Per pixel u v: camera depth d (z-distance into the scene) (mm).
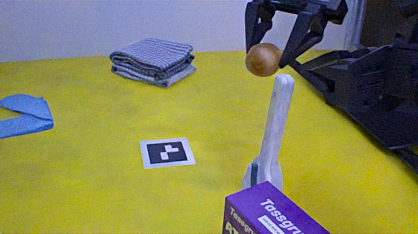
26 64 1004
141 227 485
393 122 742
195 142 684
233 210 422
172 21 1098
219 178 591
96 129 706
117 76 949
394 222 510
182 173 598
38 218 482
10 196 516
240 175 601
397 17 1933
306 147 688
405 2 296
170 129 722
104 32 1060
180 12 1092
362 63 308
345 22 1251
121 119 746
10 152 616
